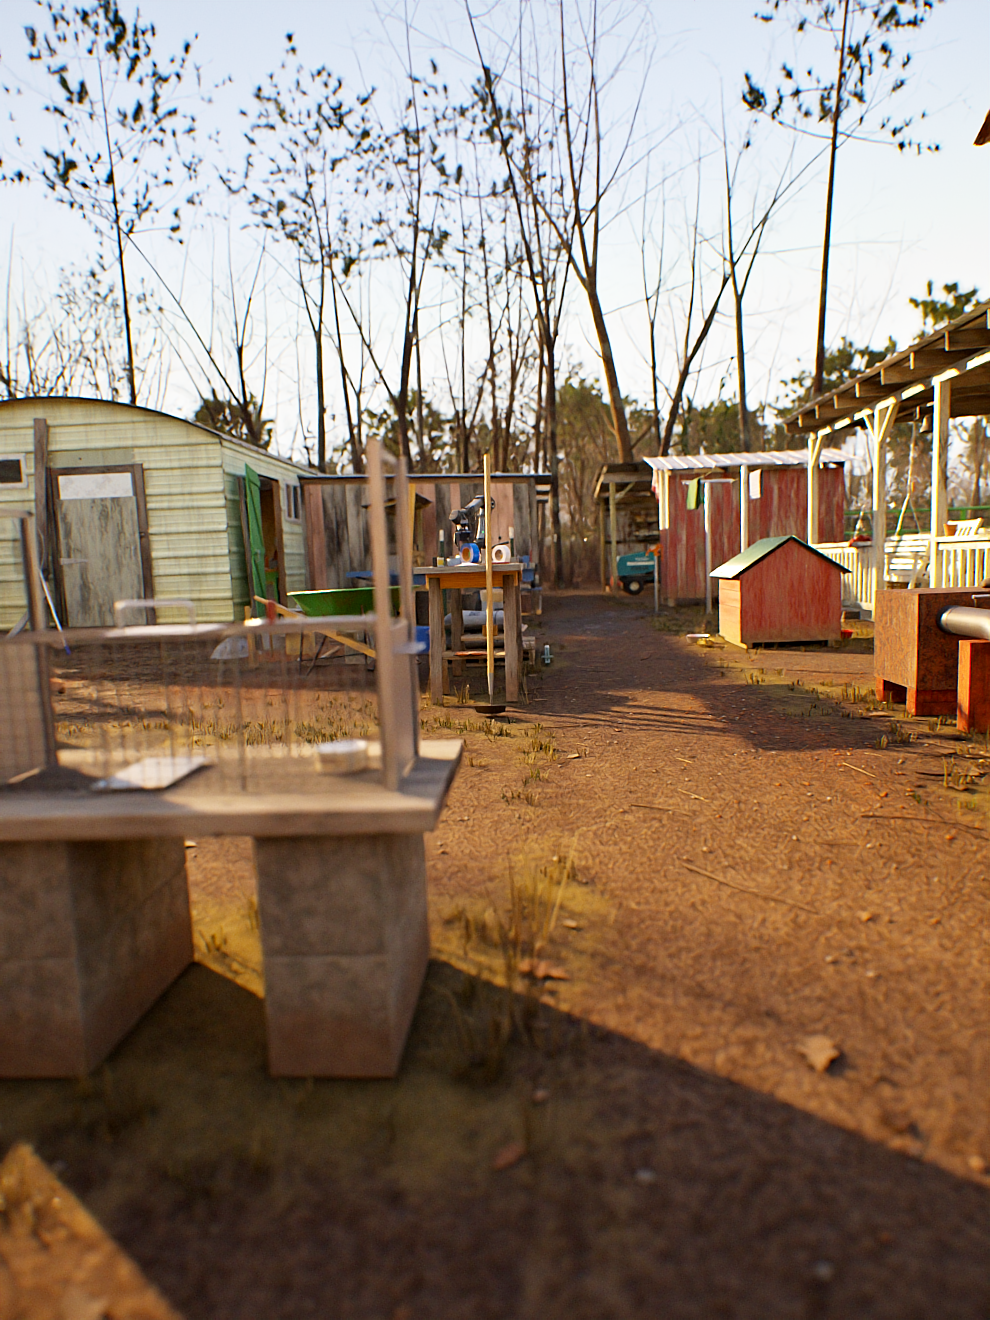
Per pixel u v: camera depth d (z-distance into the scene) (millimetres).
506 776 2981
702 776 2877
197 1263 925
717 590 12505
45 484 9492
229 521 9589
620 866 2066
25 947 1250
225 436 9607
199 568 9603
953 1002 1393
